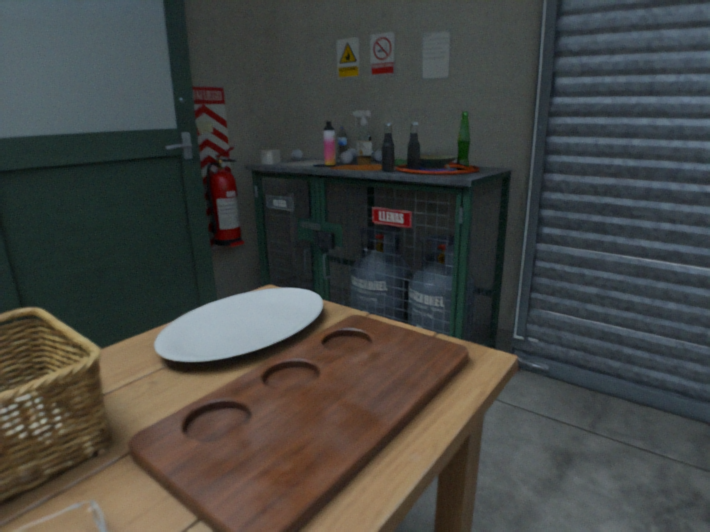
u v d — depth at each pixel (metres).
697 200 1.527
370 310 2.210
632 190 1.647
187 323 0.813
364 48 2.249
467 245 1.708
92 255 1.852
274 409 0.561
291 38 2.514
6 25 1.468
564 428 1.673
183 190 2.070
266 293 0.940
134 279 2.000
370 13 2.174
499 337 2.219
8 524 0.411
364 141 2.203
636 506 1.306
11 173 1.586
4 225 1.605
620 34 1.551
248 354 0.741
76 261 1.812
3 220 1.600
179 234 2.104
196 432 0.539
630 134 1.611
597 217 1.753
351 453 0.484
